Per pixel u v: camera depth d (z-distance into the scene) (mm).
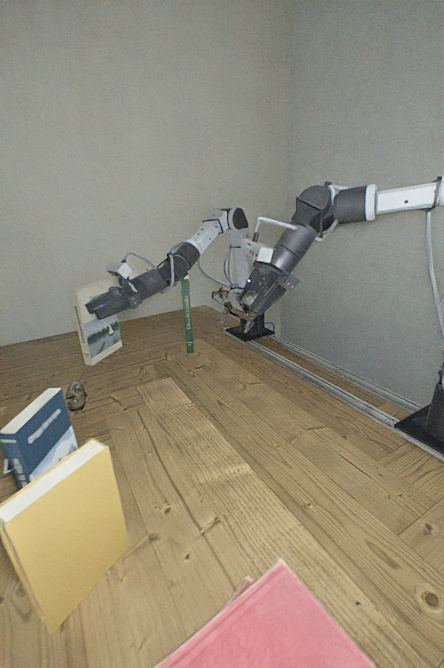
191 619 360
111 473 389
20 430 419
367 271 1390
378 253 1326
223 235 1620
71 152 1194
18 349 1123
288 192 1702
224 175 1522
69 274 1322
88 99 1169
